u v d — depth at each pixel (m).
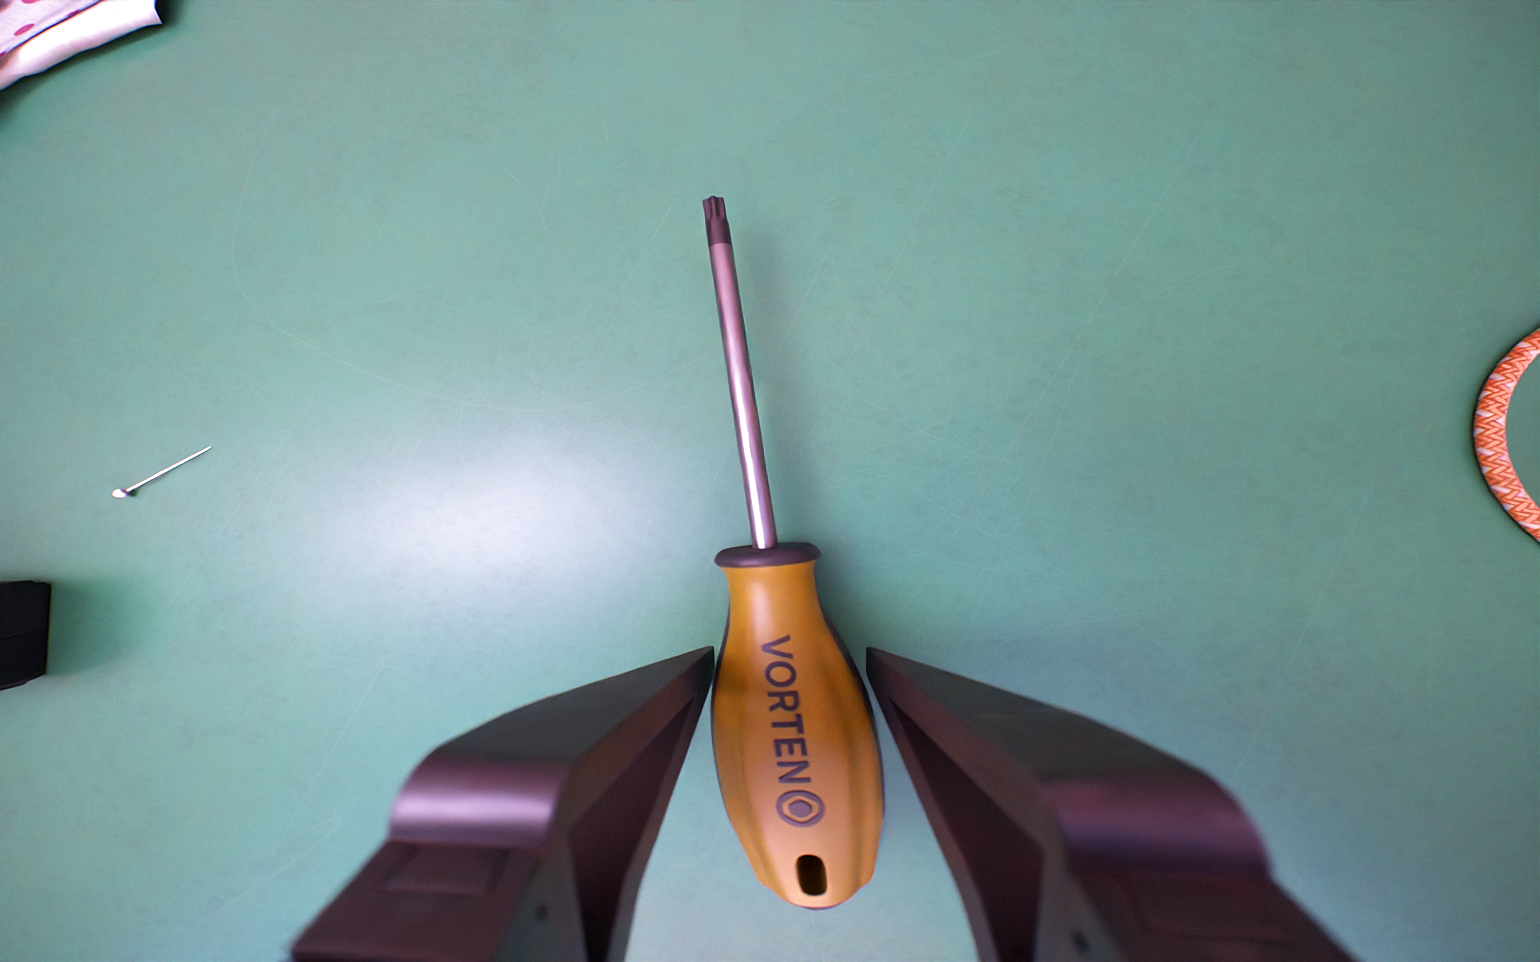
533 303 0.155
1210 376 0.136
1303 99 0.140
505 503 0.151
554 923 0.057
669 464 0.147
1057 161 0.145
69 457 0.165
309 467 0.157
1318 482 0.131
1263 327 0.136
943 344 0.143
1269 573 0.130
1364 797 0.124
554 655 0.145
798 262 0.149
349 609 0.152
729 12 0.158
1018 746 0.065
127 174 0.173
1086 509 0.136
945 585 0.137
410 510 0.153
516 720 0.075
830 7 0.155
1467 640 0.125
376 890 0.052
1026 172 0.145
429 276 0.159
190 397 0.163
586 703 0.084
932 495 0.140
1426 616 0.126
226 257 0.167
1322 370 0.133
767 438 0.145
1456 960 0.119
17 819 0.156
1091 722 0.072
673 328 0.151
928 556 0.138
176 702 0.155
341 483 0.156
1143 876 0.051
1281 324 0.135
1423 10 0.139
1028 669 0.133
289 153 0.168
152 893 0.150
